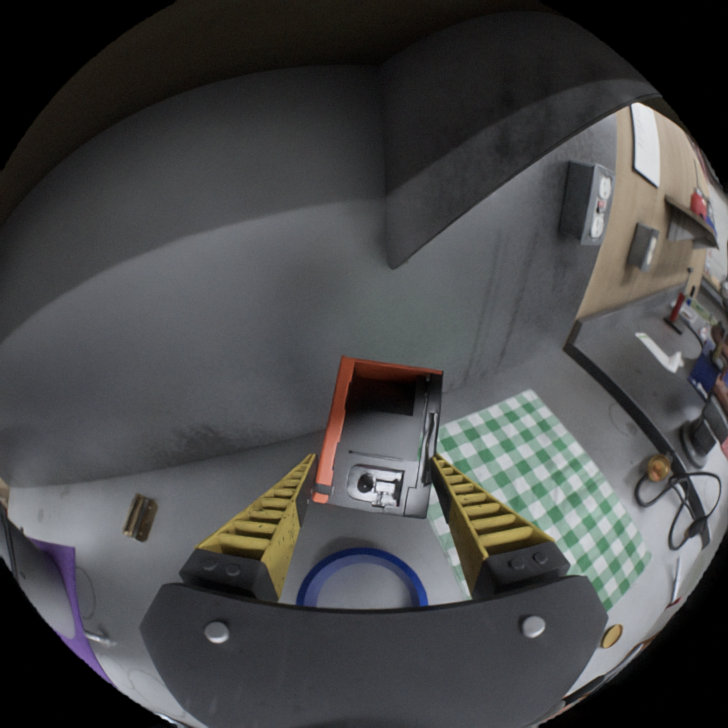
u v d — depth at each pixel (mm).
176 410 296
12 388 168
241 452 383
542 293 365
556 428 362
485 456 347
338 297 272
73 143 75
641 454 289
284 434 386
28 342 160
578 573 199
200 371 274
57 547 201
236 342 267
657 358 443
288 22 56
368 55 114
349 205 215
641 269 384
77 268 156
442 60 84
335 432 154
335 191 204
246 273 226
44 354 180
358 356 333
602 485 275
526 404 406
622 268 436
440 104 106
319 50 100
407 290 292
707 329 505
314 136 169
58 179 97
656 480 227
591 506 259
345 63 128
